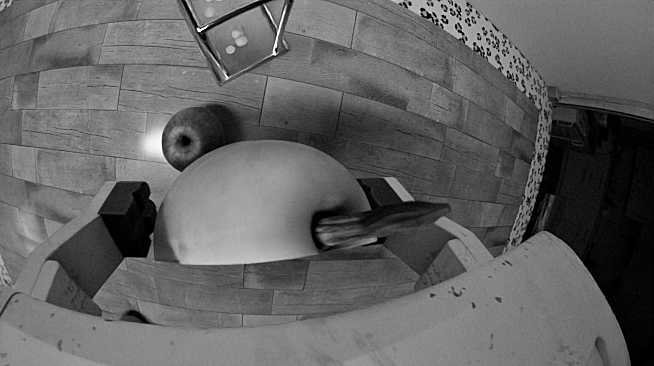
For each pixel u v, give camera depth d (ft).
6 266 0.536
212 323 1.051
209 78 0.762
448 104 1.041
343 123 0.936
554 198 2.114
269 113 0.855
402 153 1.043
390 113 0.975
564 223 6.178
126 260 0.846
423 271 0.210
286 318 1.150
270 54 0.783
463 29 0.952
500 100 1.143
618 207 3.748
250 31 0.739
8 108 0.416
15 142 0.490
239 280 1.015
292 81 0.842
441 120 1.054
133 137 0.736
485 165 1.234
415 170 1.088
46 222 0.659
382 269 1.213
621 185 3.637
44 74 0.491
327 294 1.165
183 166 0.637
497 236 1.511
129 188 0.167
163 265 0.902
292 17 0.768
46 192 0.634
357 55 0.870
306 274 1.093
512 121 1.225
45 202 0.640
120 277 0.855
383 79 0.925
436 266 0.175
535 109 1.295
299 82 0.850
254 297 1.061
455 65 0.993
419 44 0.917
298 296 1.122
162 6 0.618
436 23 0.908
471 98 1.072
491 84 1.091
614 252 3.575
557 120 3.269
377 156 1.014
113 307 0.879
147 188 0.190
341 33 0.829
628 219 3.021
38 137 0.558
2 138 0.431
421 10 0.872
